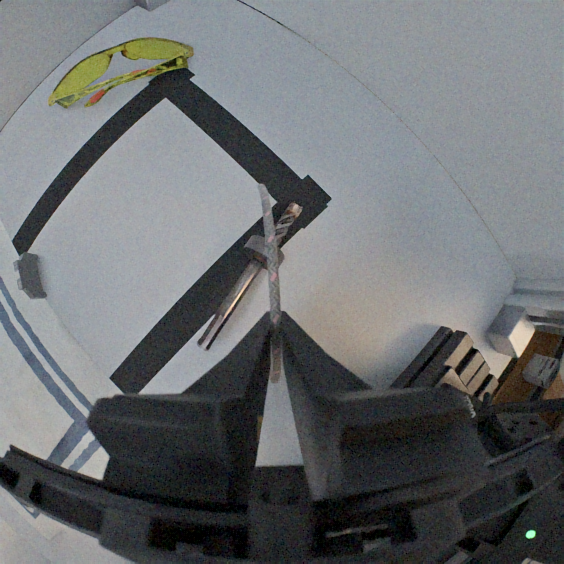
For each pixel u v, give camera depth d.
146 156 0.220
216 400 0.054
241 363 0.085
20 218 0.206
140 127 0.219
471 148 0.200
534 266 0.225
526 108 0.123
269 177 0.232
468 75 0.143
